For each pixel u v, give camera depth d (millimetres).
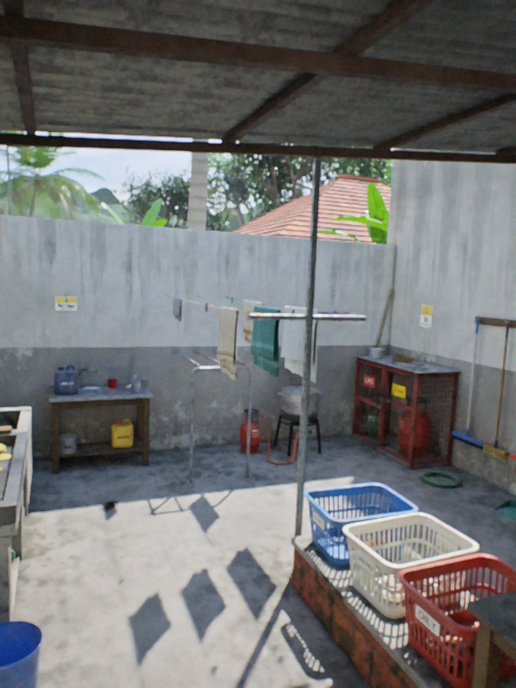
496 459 4881
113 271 5126
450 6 1441
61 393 4785
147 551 3473
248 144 2750
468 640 1913
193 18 1470
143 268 5227
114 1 1338
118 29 1379
